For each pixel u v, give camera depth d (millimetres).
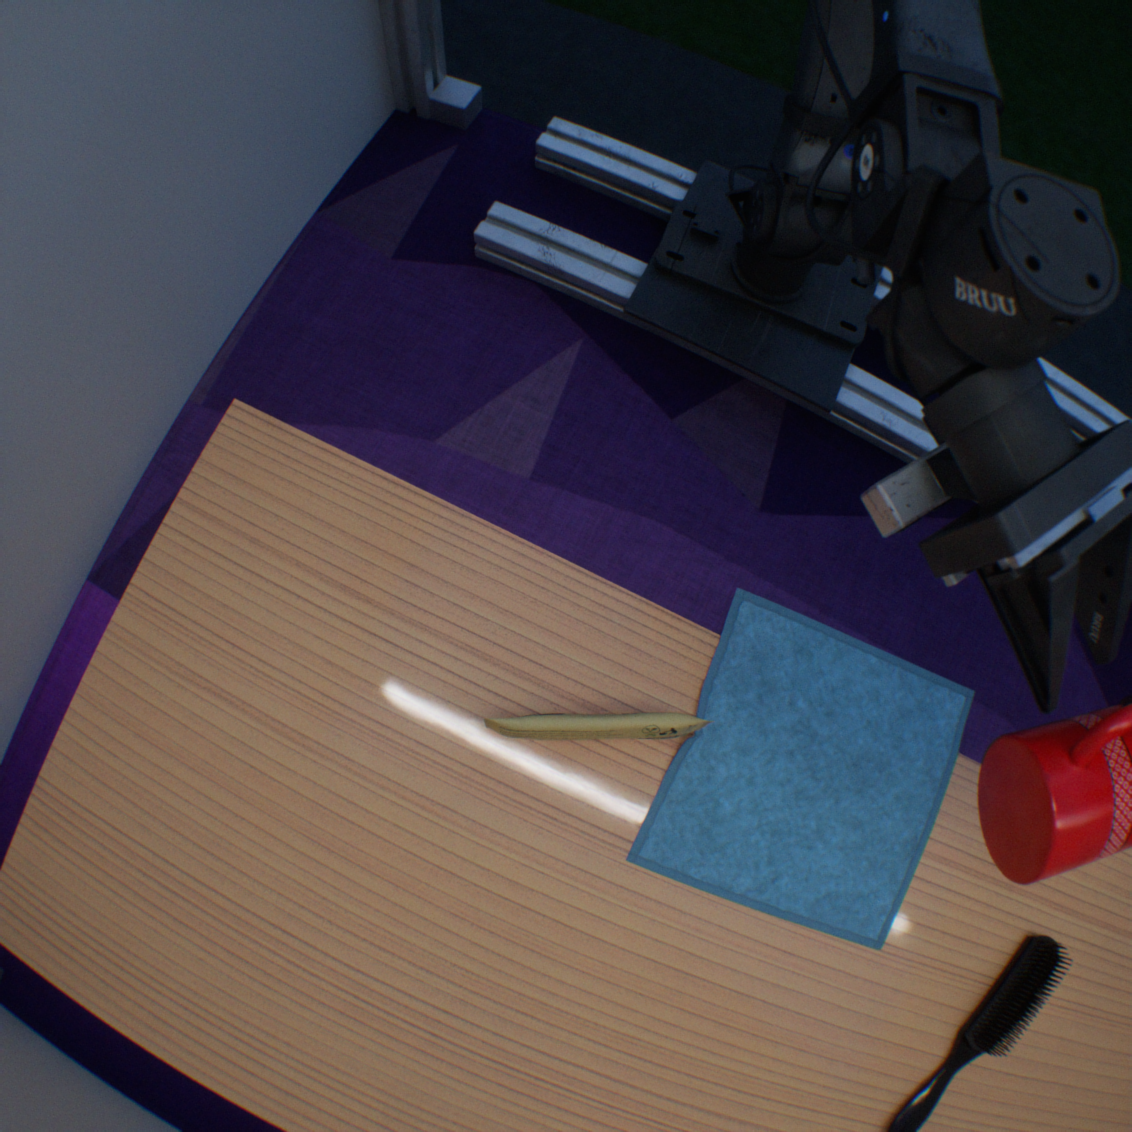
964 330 288
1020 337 269
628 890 617
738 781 635
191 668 646
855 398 670
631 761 639
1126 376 1701
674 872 619
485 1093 576
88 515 626
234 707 641
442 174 756
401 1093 574
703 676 655
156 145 483
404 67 709
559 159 730
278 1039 581
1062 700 657
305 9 540
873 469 699
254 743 635
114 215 484
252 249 676
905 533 687
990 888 617
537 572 670
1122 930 605
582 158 716
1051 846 331
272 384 704
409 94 751
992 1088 573
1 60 317
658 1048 587
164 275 575
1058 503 298
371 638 656
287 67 568
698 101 1823
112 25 377
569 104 1808
